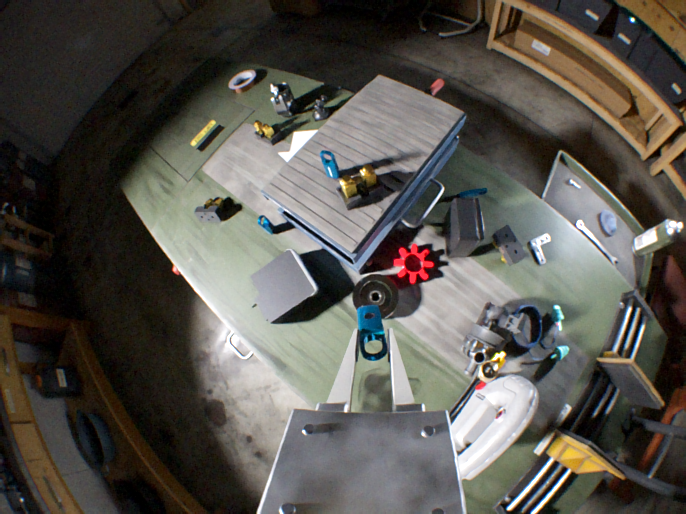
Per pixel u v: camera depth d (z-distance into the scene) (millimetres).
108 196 1604
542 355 448
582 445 262
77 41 1433
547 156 1095
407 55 1411
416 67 1369
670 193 846
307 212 459
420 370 492
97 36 1657
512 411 292
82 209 1678
